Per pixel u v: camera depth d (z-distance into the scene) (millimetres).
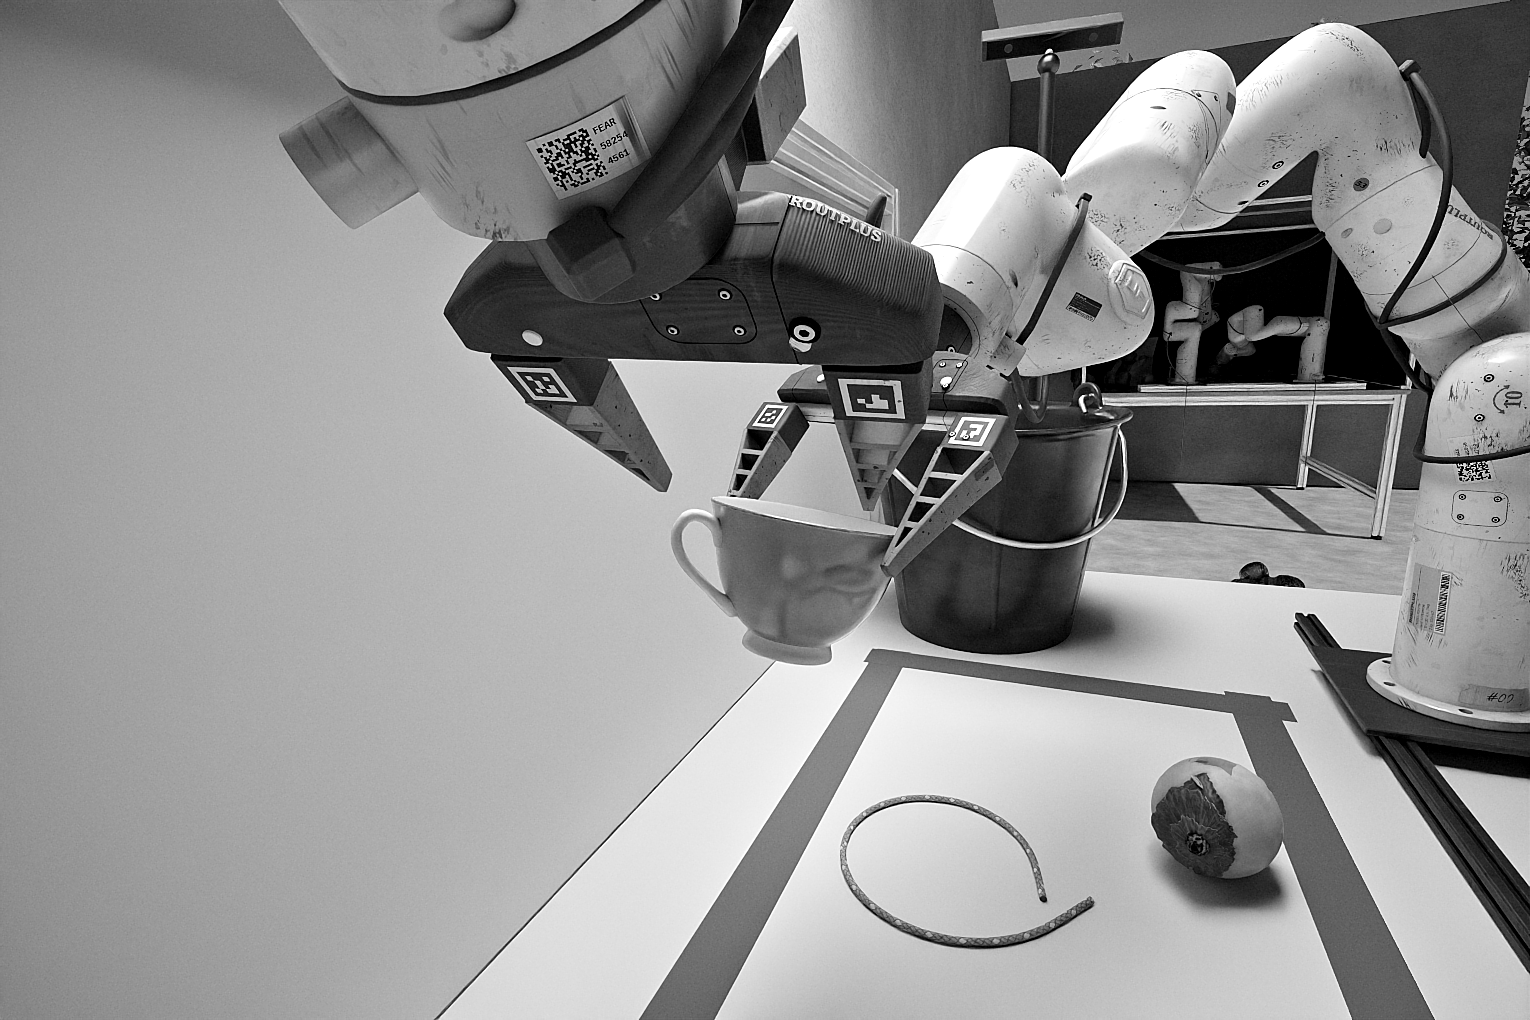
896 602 1007
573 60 111
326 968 341
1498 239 578
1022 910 462
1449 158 546
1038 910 461
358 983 357
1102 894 472
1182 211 528
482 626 419
